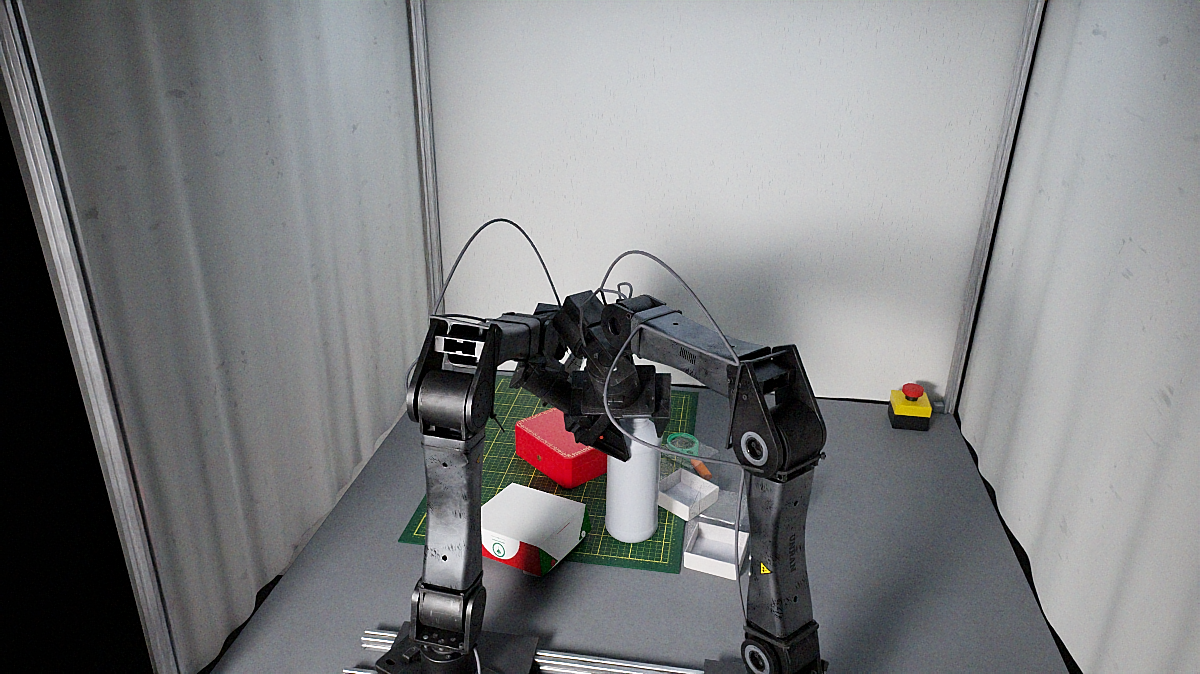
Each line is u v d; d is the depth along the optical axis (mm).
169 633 1026
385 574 1326
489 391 1001
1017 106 1556
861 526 1457
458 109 1738
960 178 1651
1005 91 1575
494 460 1615
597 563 1353
